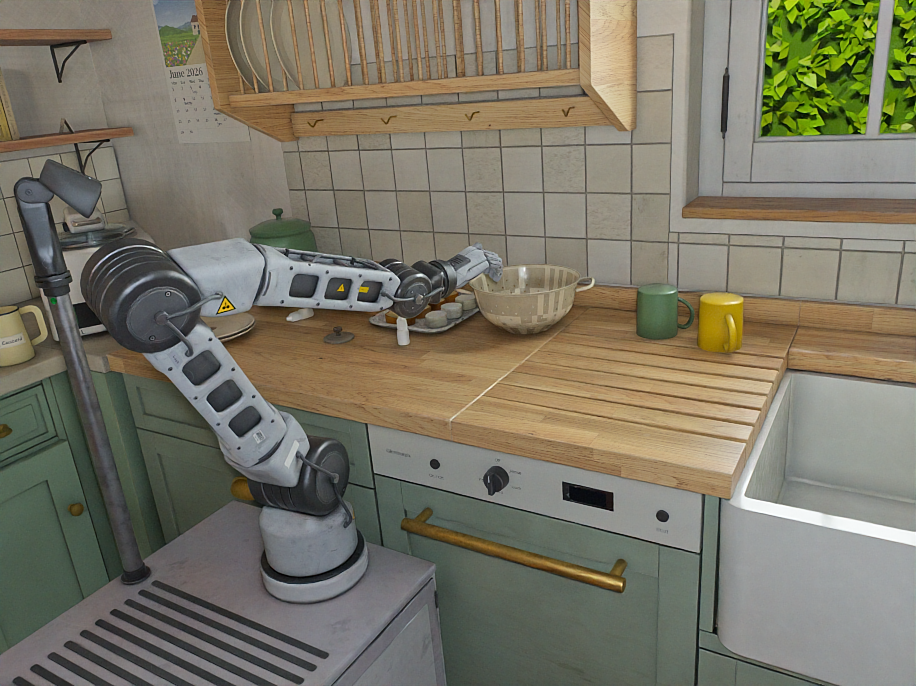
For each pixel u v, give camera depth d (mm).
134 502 1807
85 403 1215
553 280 1648
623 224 1617
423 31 1650
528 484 1196
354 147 1909
